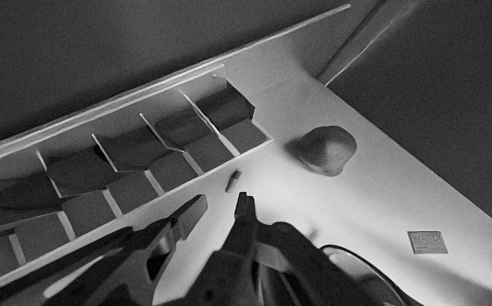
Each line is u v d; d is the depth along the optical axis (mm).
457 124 216
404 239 138
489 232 139
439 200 148
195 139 130
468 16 151
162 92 100
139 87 93
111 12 61
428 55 190
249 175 155
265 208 146
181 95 113
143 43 78
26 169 106
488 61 160
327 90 185
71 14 56
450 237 138
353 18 150
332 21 121
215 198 148
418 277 129
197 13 77
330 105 179
